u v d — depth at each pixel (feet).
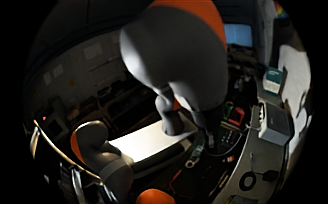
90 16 3.968
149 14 0.235
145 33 0.244
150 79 0.330
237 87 3.878
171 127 2.905
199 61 0.300
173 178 1.534
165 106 2.483
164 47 0.263
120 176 0.658
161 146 2.751
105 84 6.557
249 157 0.728
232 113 2.700
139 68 0.305
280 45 0.949
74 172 0.843
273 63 1.887
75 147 0.693
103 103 4.913
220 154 1.763
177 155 3.758
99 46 5.197
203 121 0.567
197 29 0.231
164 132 3.154
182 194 1.170
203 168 1.598
